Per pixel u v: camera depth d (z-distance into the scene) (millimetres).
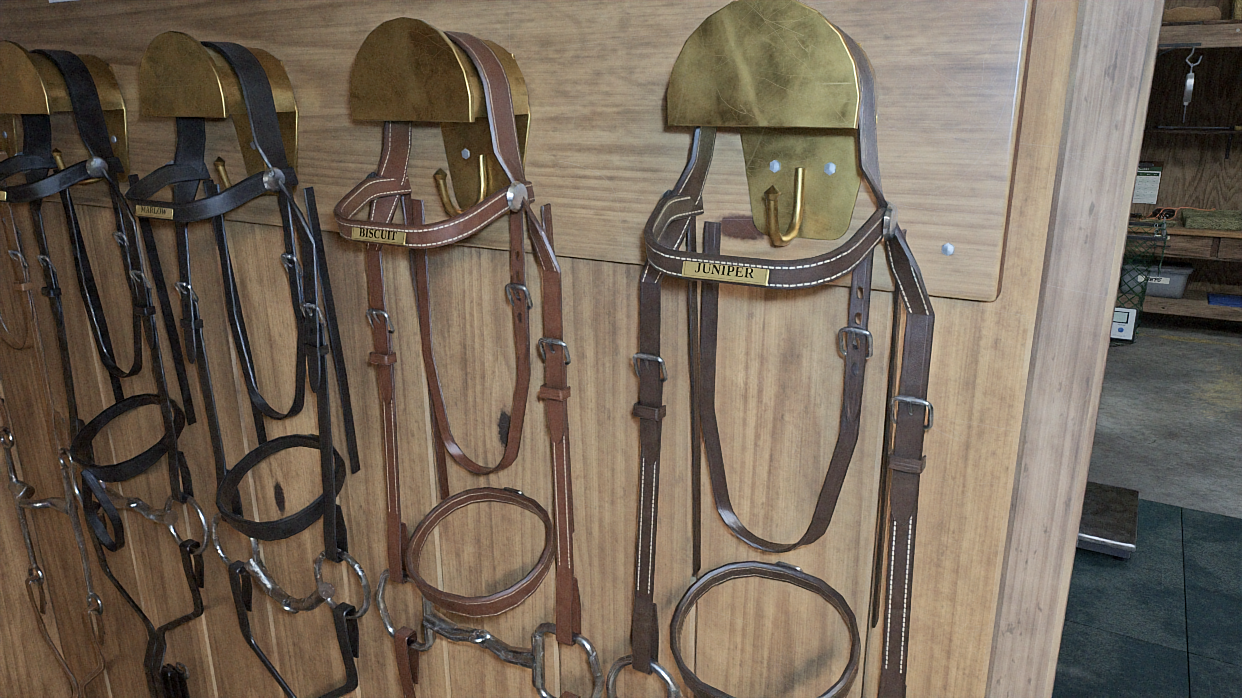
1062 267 517
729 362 647
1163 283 6533
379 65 608
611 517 743
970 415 567
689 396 672
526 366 682
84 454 1011
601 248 652
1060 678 2792
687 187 550
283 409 937
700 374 604
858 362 539
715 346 593
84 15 900
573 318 709
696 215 573
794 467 642
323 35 739
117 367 1000
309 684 1050
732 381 650
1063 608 571
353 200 652
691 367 620
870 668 652
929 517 599
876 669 650
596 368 711
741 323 634
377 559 922
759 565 661
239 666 1122
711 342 593
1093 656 2896
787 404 632
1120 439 4619
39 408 1219
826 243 563
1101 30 477
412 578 732
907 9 504
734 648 712
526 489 786
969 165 508
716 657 724
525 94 643
